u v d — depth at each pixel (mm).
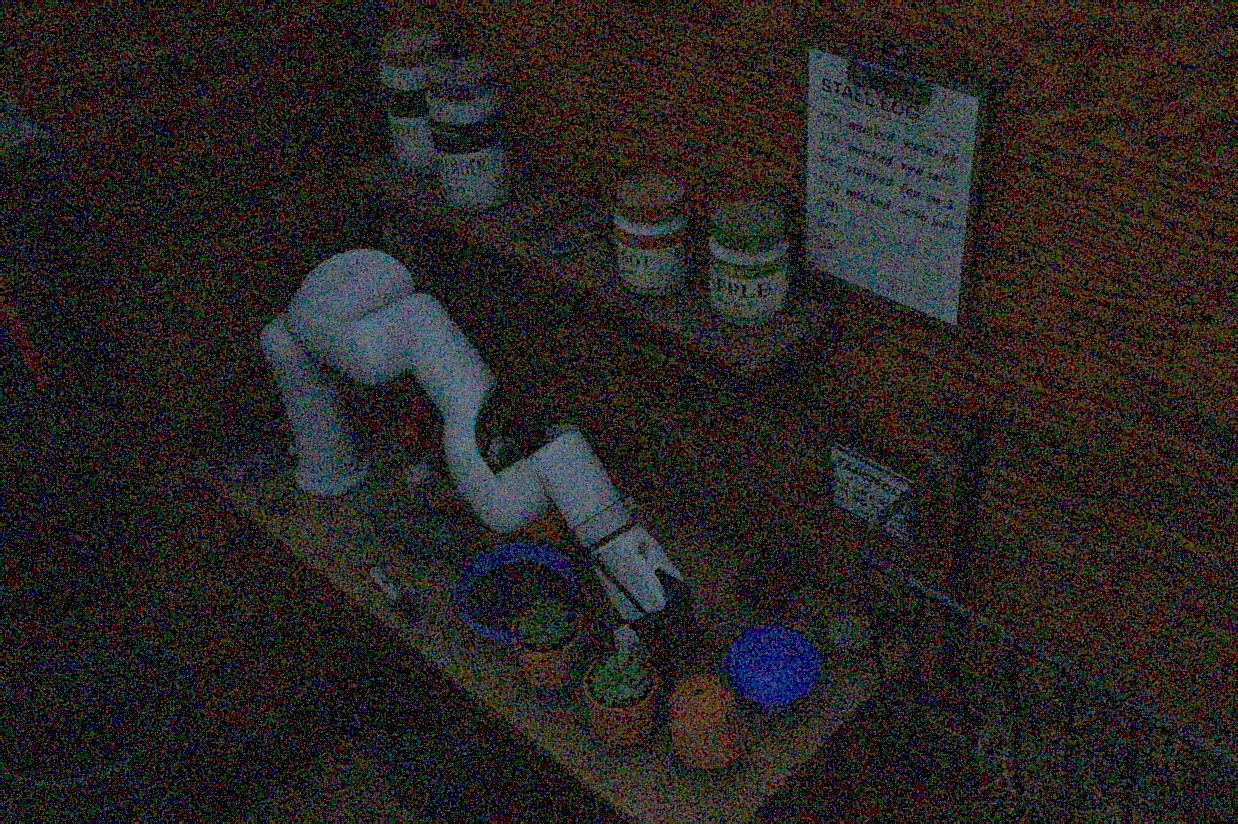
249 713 2604
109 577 2229
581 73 1740
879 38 1375
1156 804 1608
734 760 1705
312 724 2753
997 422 1523
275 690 2632
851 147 1451
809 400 1739
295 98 2127
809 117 1473
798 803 2288
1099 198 1284
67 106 1860
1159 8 1149
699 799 1662
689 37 1568
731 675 1706
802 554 1920
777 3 1448
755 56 1509
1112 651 1573
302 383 2037
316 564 2040
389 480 2186
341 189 2265
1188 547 1416
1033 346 1431
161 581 2314
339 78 2174
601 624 1905
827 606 1905
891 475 1626
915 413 1611
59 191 1635
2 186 1837
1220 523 1371
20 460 1857
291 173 2178
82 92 1868
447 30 1904
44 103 1835
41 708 2164
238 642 2507
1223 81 1141
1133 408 1378
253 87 2064
